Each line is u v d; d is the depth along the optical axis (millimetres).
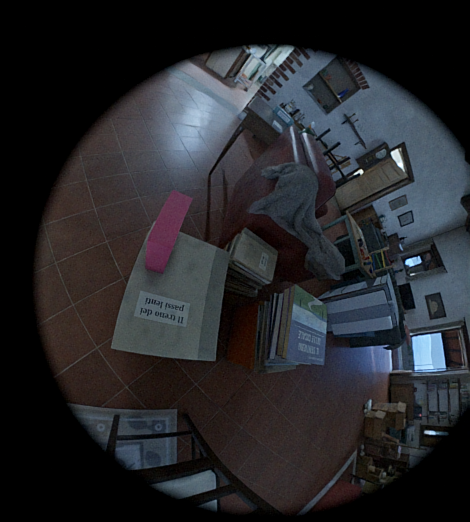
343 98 1679
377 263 2278
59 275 452
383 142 2120
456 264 3463
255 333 838
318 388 1511
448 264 3680
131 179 794
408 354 7577
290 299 667
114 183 708
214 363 914
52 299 411
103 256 629
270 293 1413
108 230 664
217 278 535
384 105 1522
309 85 1545
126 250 725
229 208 1111
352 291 1357
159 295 392
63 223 483
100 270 607
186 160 1146
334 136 2250
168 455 527
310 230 806
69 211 508
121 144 748
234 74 2690
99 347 523
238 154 1691
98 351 514
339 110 1795
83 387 413
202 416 744
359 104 1626
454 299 3341
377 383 3028
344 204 4093
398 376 3944
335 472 1309
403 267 4975
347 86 1520
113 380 520
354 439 1797
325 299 1562
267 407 1051
